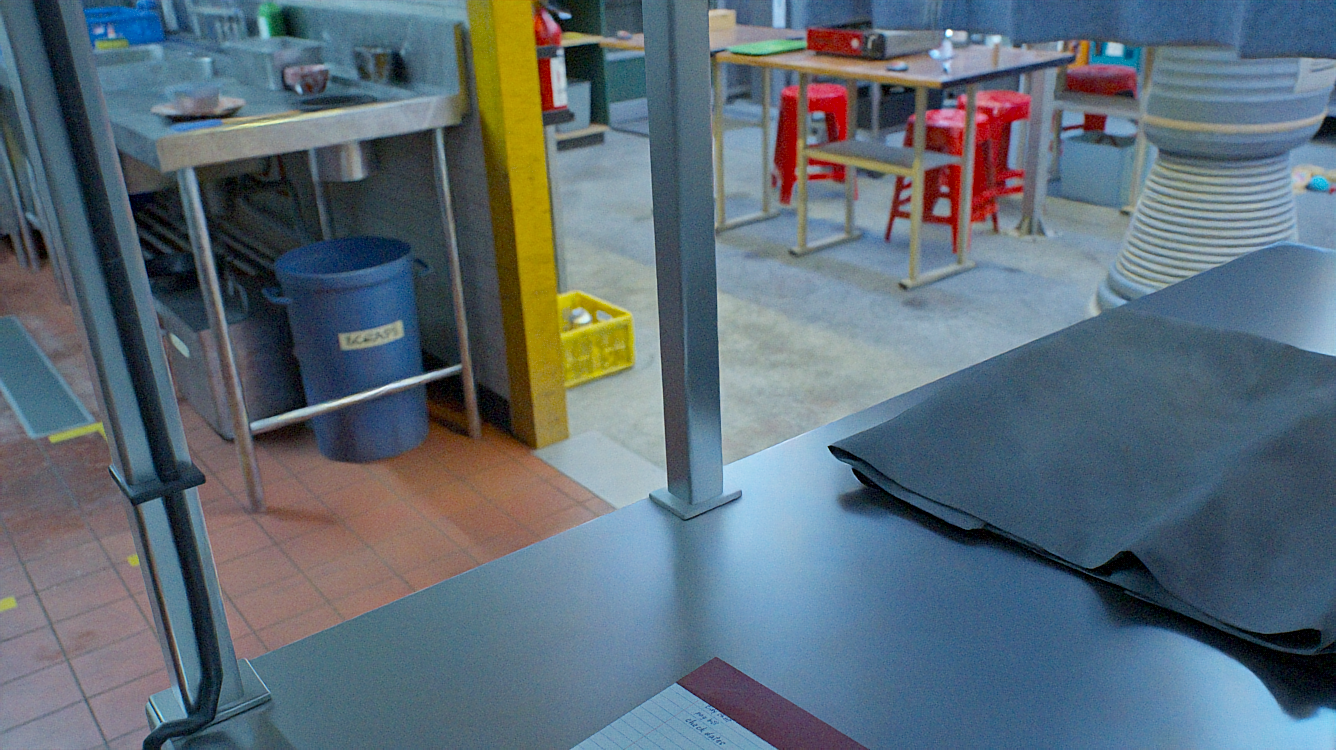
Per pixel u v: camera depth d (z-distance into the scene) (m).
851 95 4.240
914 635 0.468
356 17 2.979
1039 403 0.641
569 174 5.757
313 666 0.468
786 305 3.810
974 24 1.438
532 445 2.905
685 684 0.433
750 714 0.415
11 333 3.893
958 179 4.192
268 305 3.045
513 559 0.536
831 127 5.208
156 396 0.386
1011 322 3.571
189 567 0.410
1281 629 0.440
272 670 0.467
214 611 0.428
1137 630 0.465
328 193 3.402
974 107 3.833
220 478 2.829
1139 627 0.467
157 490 0.393
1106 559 0.498
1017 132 6.195
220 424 2.985
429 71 2.726
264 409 3.045
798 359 3.370
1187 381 0.666
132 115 2.529
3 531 2.634
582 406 3.129
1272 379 0.664
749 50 4.115
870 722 0.421
